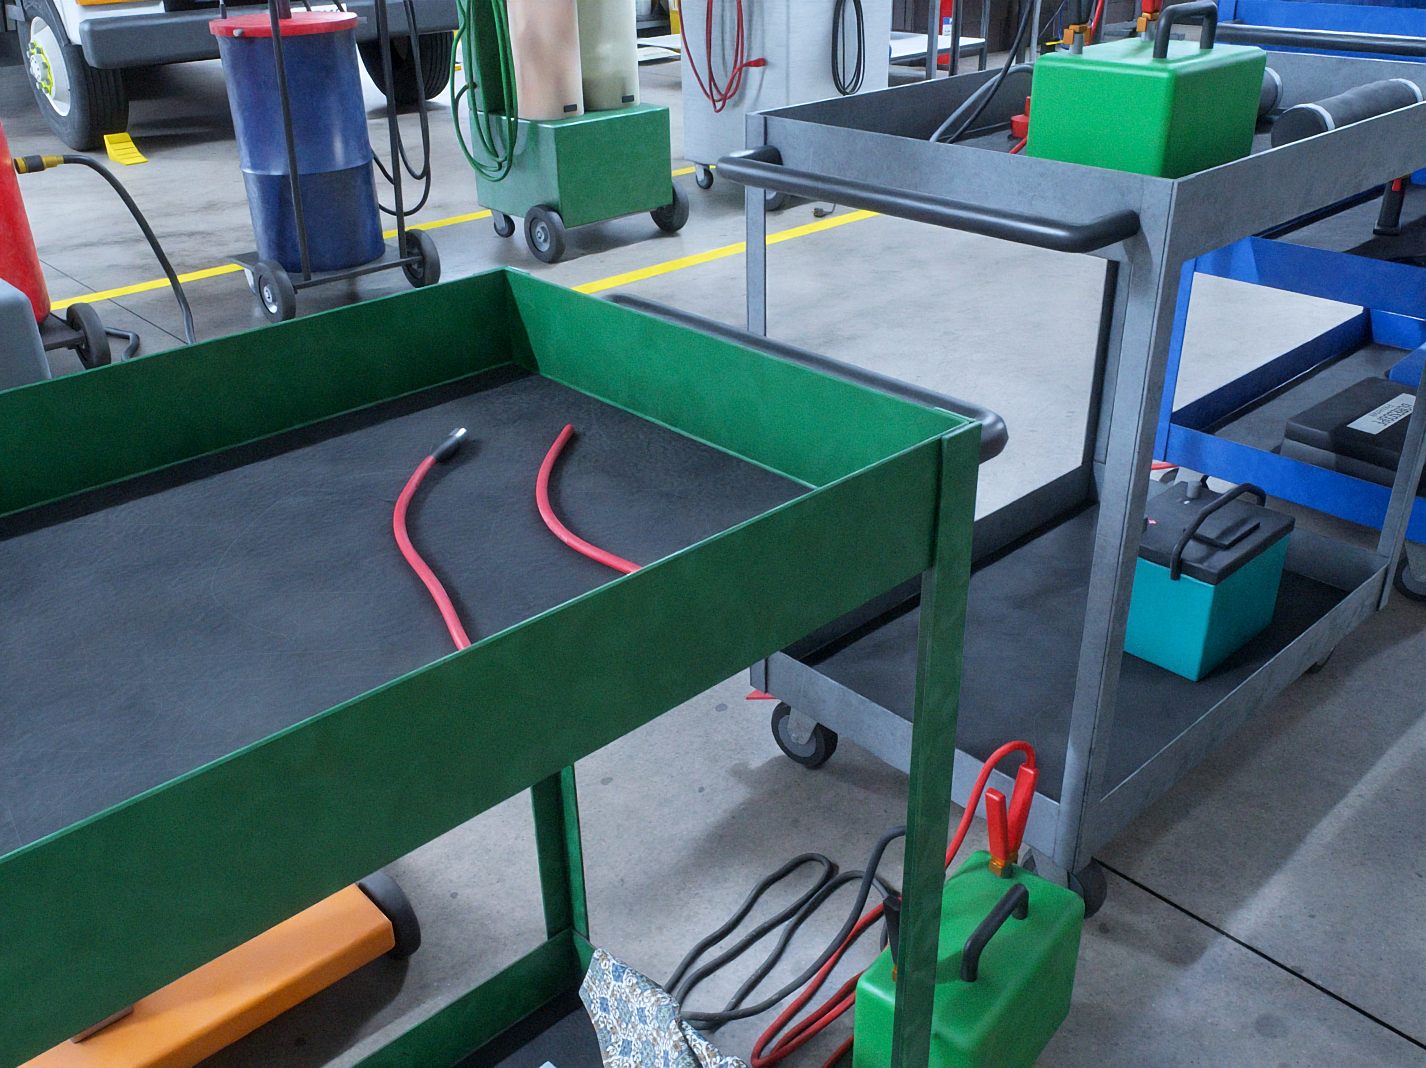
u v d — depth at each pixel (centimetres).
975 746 154.3
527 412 84.6
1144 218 104.1
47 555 68.0
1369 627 200.5
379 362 85.9
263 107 332.3
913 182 120.9
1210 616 160.6
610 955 116.2
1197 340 322.0
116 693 56.2
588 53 395.4
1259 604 171.3
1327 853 155.3
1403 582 206.3
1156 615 166.1
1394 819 160.5
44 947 38.2
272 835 42.6
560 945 119.7
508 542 68.1
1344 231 230.2
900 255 398.4
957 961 119.2
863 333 332.5
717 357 76.1
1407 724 177.9
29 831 48.1
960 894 127.0
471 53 392.8
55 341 303.9
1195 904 148.2
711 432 78.9
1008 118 164.4
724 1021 134.7
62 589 64.7
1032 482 250.3
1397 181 223.2
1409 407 225.1
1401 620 202.2
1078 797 130.8
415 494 73.7
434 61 661.5
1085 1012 134.6
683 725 181.6
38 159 303.4
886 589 63.2
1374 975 138.2
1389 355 271.7
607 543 67.8
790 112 137.5
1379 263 188.9
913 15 761.4
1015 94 163.8
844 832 160.7
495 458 78.0
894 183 122.6
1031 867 145.6
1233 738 176.0
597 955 116.5
